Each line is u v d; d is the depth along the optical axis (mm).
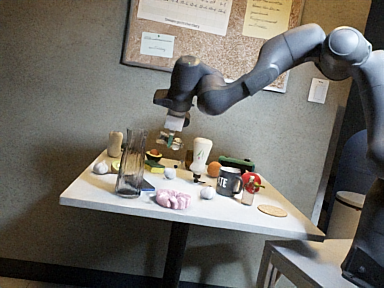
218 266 1764
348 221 2111
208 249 1746
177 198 984
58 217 1673
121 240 1711
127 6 1538
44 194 1651
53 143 1615
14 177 1629
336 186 2644
